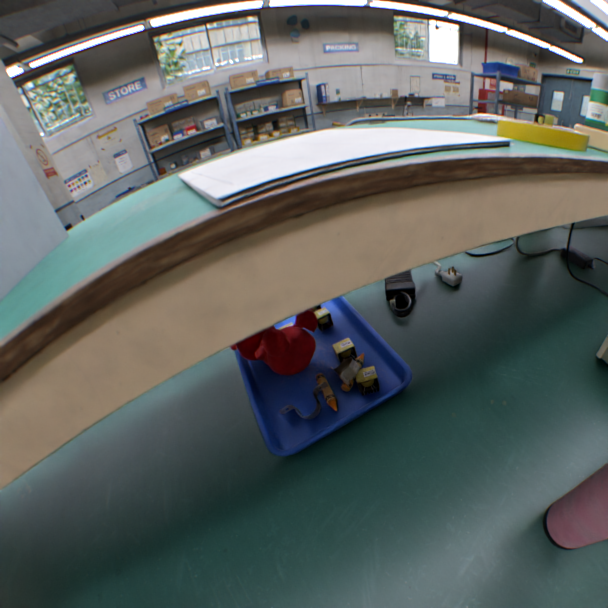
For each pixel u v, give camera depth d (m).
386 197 0.124
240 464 0.378
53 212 0.150
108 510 0.302
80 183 1.973
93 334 0.076
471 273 0.693
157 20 0.957
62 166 1.659
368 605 0.269
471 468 0.379
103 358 0.084
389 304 0.612
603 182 0.211
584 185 0.199
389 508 0.346
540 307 0.606
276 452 0.362
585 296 0.640
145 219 0.110
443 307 0.603
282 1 1.420
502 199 0.164
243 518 0.327
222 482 0.358
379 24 2.757
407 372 0.451
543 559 0.296
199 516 0.322
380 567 0.298
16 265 0.102
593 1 0.526
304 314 0.455
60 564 0.220
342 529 0.327
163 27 1.384
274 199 0.094
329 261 0.131
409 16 2.852
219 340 0.120
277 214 0.099
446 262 0.729
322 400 0.450
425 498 0.354
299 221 0.109
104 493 0.319
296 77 2.655
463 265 0.719
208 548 0.295
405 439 0.410
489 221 0.172
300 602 0.266
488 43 3.684
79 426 0.088
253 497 0.348
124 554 0.264
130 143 2.157
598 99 0.540
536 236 0.861
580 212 0.223
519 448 0.396
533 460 0.383
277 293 0.125
